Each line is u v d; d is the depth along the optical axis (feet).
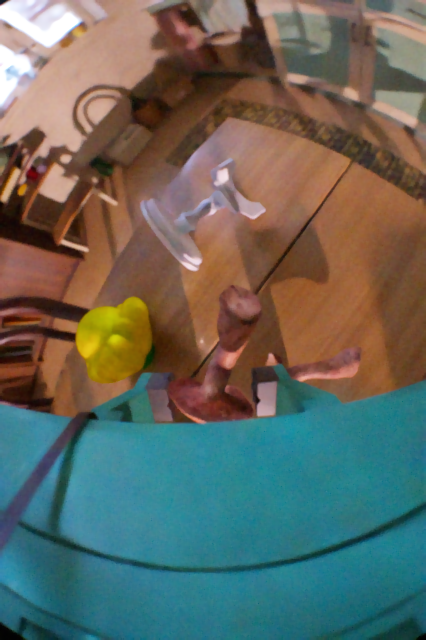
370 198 0.435
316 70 2.064
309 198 0.492
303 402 0.225
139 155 4.091
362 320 0.439
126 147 3.833
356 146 2.523
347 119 2.562
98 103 3.006
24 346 4.521
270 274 0.531
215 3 1.100
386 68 1.214
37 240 3.387
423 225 0.383
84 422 0.169
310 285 0.485
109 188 4.325
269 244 0.523
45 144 2.860
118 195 4.170
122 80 2.881
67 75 1.963
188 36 2.220
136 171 4.053
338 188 0.465
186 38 2.269
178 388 0.306
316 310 0.478
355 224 0.450
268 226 0.526
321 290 0.476
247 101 3.232
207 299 0.571
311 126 2.786
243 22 1.488
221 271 0.562
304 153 0.497
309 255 0.489
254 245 0.536
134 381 0.641
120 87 3.008
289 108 2.940
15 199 3.129
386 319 0.419
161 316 0.617
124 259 0.684
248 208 0.444
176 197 0.629
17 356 4.259
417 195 2.191
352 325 0.447
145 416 0.277
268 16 1.220
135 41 2.128
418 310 0.389
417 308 0.390
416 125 1.789
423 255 0.385
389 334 0.414
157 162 3.859
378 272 0.429
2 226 2.689
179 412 0.582
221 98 3.472
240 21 1.478
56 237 3.635
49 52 1.314
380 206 0.426
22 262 3.039
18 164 2.655
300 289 0.493
